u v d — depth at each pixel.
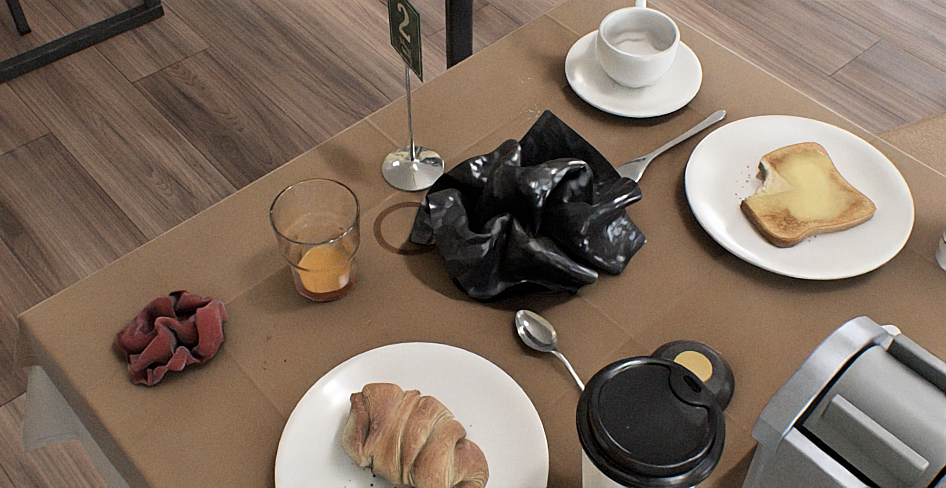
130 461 0.757
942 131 1.415
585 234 0.840
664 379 0.628
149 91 2.134
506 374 0.777
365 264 0.874
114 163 1.995
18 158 2.000
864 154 0.942
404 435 0.702
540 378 0.800
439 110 1.003
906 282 0.868
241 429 0.768
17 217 1.901
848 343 0.626
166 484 0.739
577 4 1.118
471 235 0.816
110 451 0.802
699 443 0.600
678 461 0.589
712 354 0.791
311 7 2.329
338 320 0.834
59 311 0.838
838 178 0.917
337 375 0.776
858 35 2.280
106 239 1.869
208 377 0.798
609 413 0.612
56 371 0.826
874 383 0.606
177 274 0.864
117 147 2.024
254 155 2.015
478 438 0.752
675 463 0.588
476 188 0.885
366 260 0.877
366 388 0.730
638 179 0.935
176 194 1.944
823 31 2.289
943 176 0.950
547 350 0.809
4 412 1.635
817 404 0.635
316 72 2.182
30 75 2.159
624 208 0.879
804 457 0.612
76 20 2.281
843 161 0.944
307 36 2.261
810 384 0.615
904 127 1.423
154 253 0.879
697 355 0.785
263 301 0.847
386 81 2.166
